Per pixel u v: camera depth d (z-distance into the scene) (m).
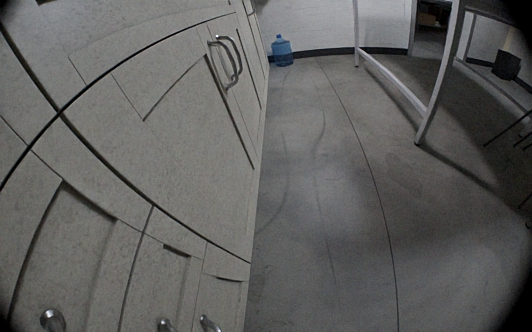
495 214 0.332
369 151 0.821
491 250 0.269
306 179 0.826
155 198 0.192
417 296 0.349
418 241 0.474
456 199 0.486
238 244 0.428
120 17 0.131
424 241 0.462
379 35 1.443
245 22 0.782
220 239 0.340
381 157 0.776
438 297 0.304
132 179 0.162
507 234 0.247
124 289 0.118
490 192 0.398
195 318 0.206
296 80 1.509
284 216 0.737
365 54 1.167
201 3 0.325
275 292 0.539
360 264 0.515
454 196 0.499
